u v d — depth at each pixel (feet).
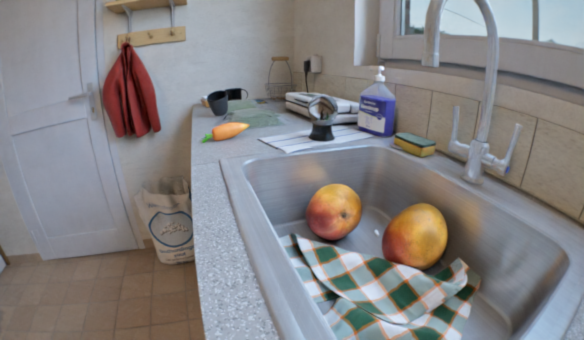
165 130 4.451
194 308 3.818
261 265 0.855
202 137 2.375
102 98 3.472
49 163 3.639
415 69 2.608
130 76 3.593
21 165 3.340
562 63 1.101
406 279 1.312
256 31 4.393
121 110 3.775
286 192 1.992
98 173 4.170
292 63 4.890
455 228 1.499
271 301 0.712
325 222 1.699
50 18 2.728
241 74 4.614
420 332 1.035
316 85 4.112
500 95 1.442
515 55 1.453
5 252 3.550
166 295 3.997
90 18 3.086
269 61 4.711
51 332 2.639
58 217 4.035
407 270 1.346
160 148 4.531
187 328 3.431
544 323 0.500
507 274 1.118
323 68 3.840
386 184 2.151
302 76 4.572
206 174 1.583
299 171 1.978
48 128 3.431
